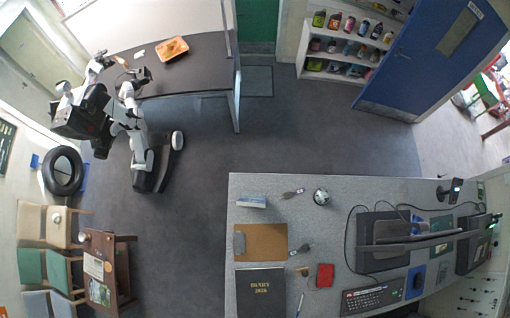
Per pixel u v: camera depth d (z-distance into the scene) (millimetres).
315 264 799
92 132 893
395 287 719
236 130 1944
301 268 784
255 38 2023
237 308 737
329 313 734
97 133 955
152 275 1672
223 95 2116
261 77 2167
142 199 1864
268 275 771
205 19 1309
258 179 901
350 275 776
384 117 2015
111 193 1890
